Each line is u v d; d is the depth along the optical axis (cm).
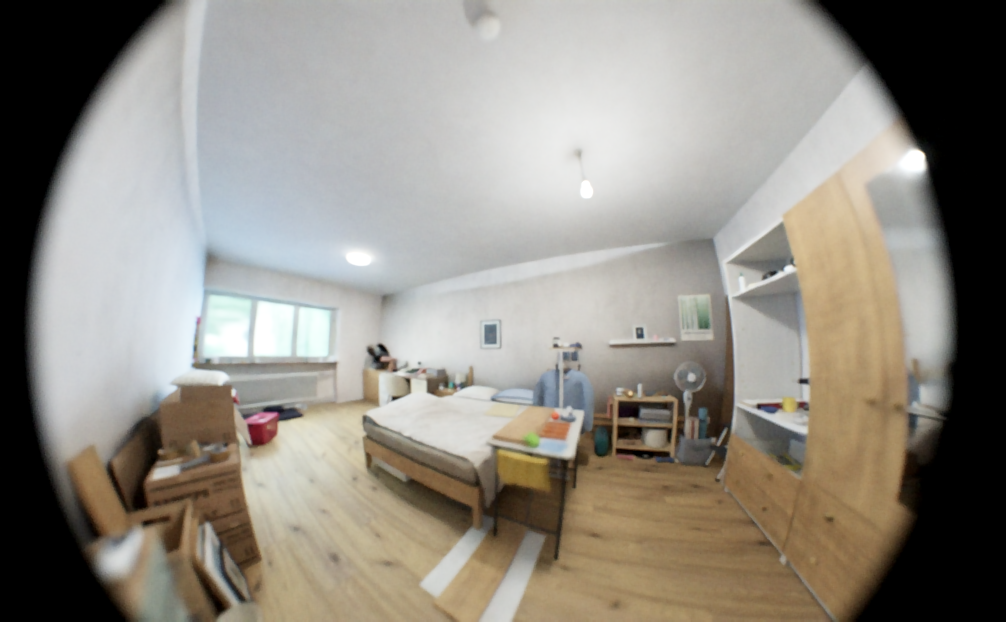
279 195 139.5
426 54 64.0
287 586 55.5
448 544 103.1
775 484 65.4
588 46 58.2
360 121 94.5
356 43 53.2
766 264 109.0
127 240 37.3
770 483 69.1
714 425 191.6
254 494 107.6
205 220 137.7
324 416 315.5
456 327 398.0
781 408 86.6
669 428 219.2
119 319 39.6
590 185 157.5
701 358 208.4
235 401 124.4
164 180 51.0
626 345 257.1
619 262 267.4
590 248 277.6
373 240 248.6
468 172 149.4
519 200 185.3
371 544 95.1
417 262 330.5
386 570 79.5
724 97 61.4
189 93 39.1
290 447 192.7
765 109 56.9
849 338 37.3
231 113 62.3
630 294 258.4
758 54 36.3
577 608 60.6
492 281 367.0
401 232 236.3
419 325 449.4
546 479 93.4
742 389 115.4
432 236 251.2
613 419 222.7
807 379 74.5
